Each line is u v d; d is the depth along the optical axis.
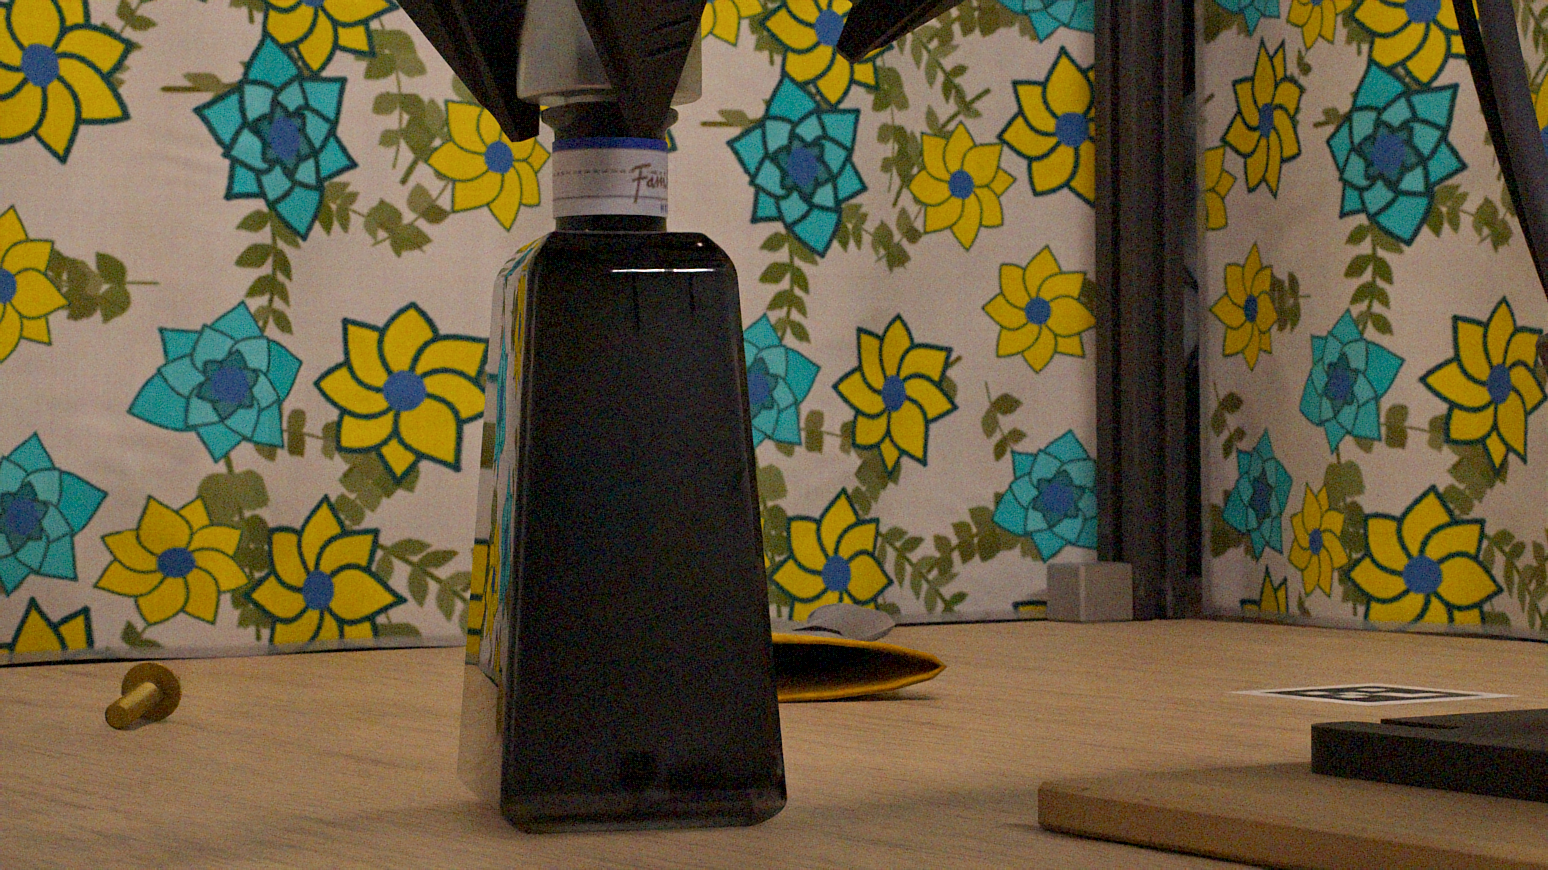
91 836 0.649
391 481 1.269
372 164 1.269
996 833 0.640
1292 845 0.578
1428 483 1.324
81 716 0.946
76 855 0.619
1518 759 0.608
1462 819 0.576
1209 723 0.892
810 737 0.855
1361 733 0.645
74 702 1.000
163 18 1.216
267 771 0.777
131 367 1.214
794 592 1.365
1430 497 1.324
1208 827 0.598
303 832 0.651
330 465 1.257
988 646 1.243
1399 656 1.171
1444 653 1.187
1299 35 1.393
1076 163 1.455
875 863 0.595
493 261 1.280
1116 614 1.409
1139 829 0.615
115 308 1.214
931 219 1.421
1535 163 0.621
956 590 1.428
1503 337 1.295
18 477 1.190
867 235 1.393
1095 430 1.454
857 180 1.388
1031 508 1.447
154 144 1.215
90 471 1.212
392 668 1.142
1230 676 1.073
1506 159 0.629
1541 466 1.266
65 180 1.206
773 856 0.606
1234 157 1.454
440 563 1.272
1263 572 1.433
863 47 0.710
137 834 0.652
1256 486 1.440
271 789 0.735
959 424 1.428
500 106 0.690
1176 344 1.427
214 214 1.216
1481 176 1.307
